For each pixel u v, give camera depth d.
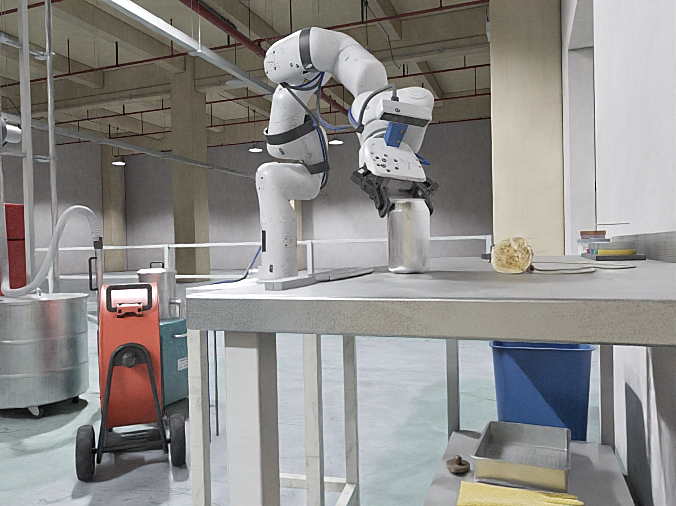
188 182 15.241
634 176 1.781
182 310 3.077
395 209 0.800
